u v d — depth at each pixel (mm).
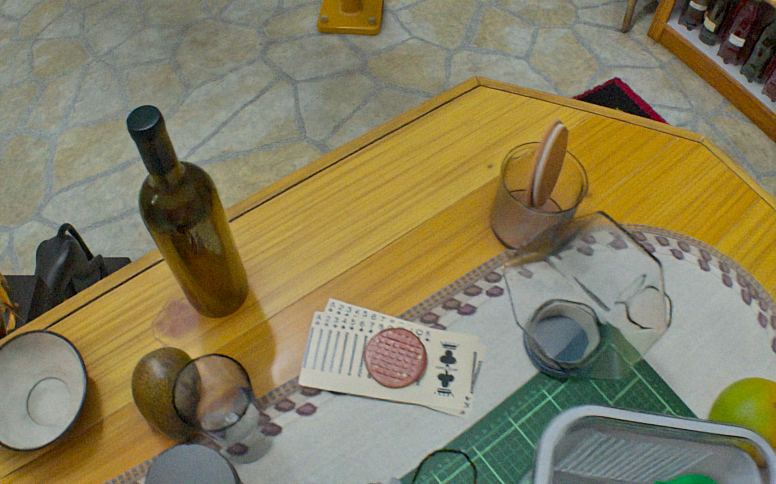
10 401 582
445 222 743
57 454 567
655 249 718
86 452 571
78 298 676
